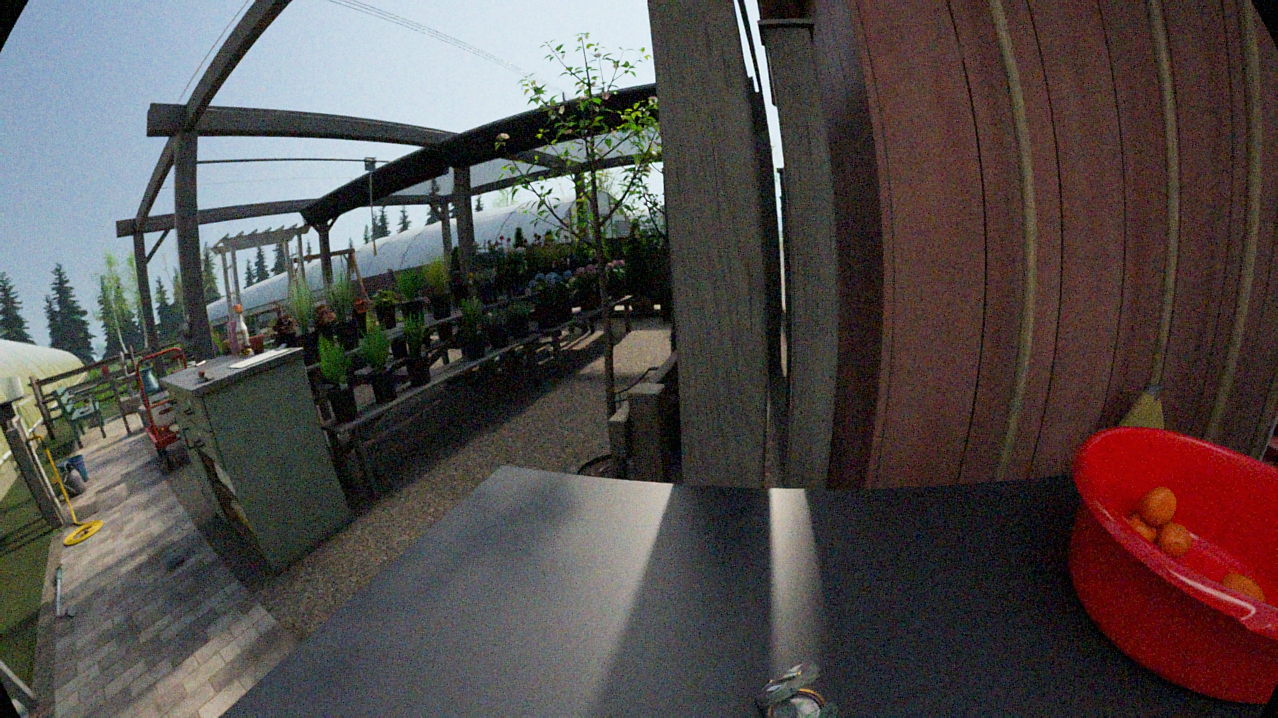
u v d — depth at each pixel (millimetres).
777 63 635
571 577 470
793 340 788
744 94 552
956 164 545
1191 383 405
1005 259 557
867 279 796
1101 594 201
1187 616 107
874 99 562
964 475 684
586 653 355
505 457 2465
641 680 320
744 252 624
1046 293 538
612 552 513
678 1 523
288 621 1040
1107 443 316
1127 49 298
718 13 514
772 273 3509
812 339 772
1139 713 109
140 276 2408
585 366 4246
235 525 1400
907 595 359
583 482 688
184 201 1418
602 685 316
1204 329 367
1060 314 534
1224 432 369
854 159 786
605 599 432
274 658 851
